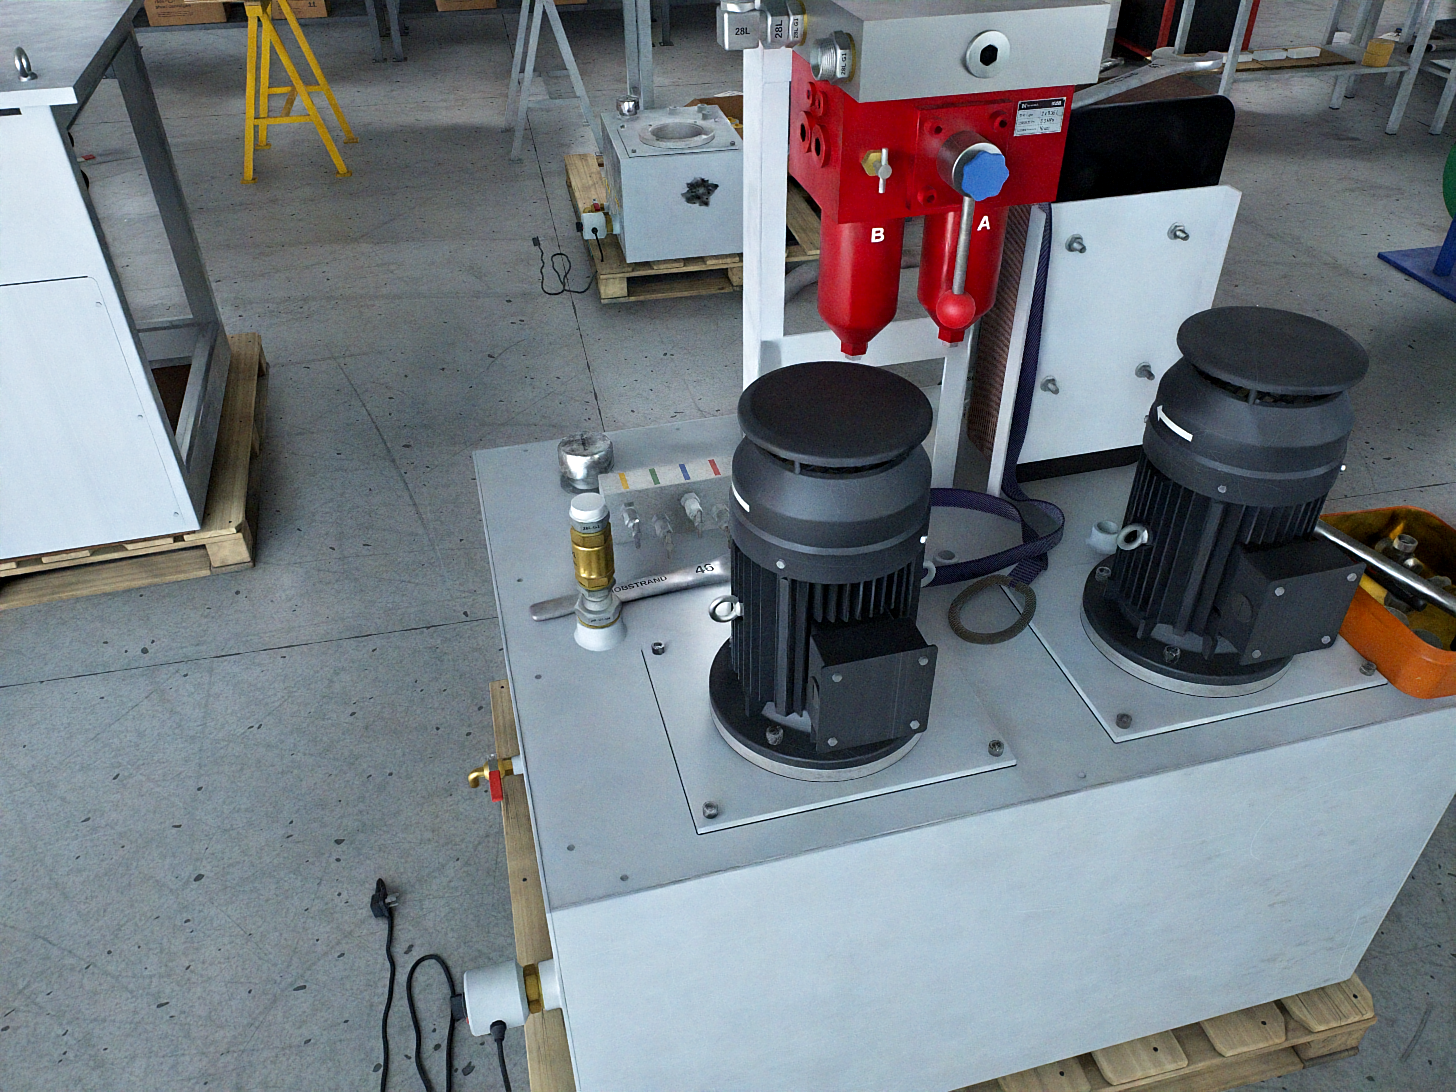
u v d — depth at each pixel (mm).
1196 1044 1598
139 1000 1773
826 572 1060
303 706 2287
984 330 1594
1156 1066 1556
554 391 3315
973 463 1710
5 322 2193
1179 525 1229
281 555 2689
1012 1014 1448
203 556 2661
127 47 2696
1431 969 1805
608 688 1327
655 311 3741
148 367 2357
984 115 1107
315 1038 1721
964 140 1092
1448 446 3050
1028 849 1235
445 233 4292
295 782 2127
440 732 2228
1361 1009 1622
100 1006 1765
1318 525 1417
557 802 1191
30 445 2346
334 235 4282
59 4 2472
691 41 6641
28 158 2042
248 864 1978
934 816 1174
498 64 6249
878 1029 1380
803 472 1031
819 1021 1332
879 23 1004
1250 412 1130
